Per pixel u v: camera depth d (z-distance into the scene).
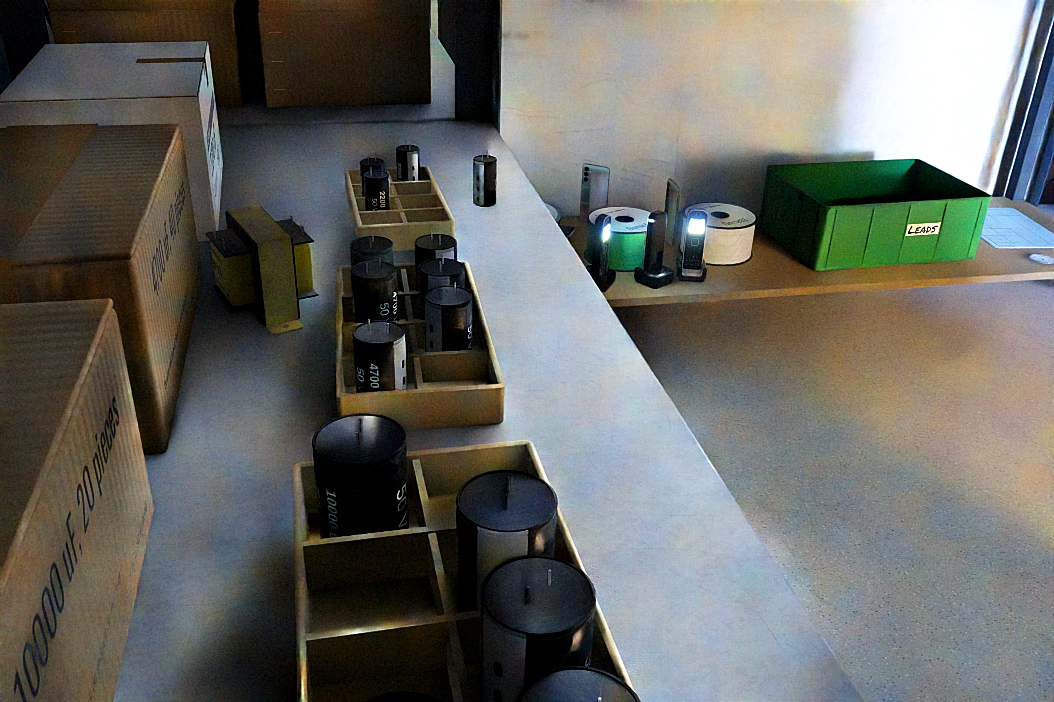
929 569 1.653
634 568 0.382
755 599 0.368
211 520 0.400
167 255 0.477
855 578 1.628
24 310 0.345
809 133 2.742
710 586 0.374
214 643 0.341
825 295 2.634
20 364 0.311
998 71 2.770
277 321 0.555
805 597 1.583
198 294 0.583
